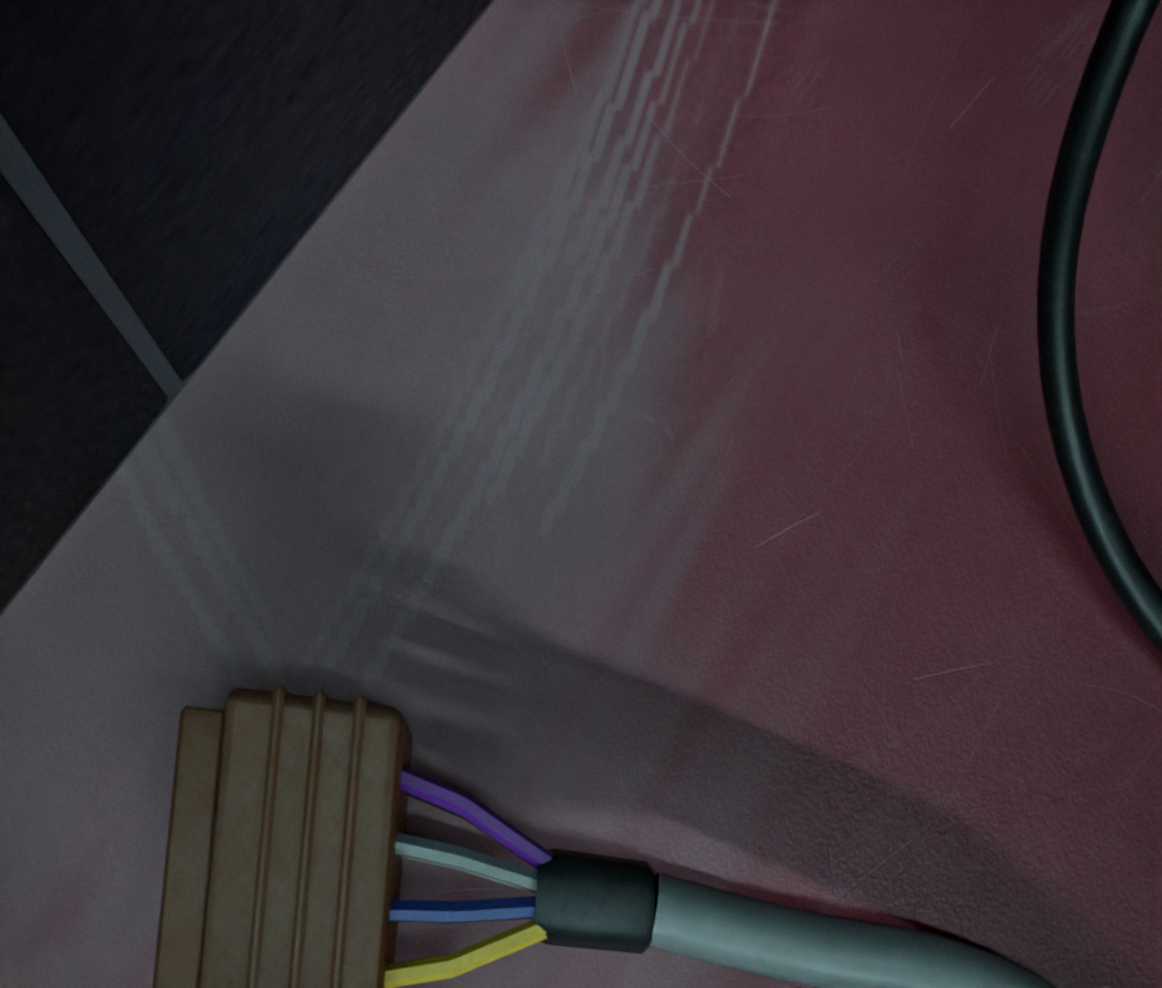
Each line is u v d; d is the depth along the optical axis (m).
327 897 0.207
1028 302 0.244
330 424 0.238
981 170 0.246
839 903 0.231
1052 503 0.240
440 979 0.214
